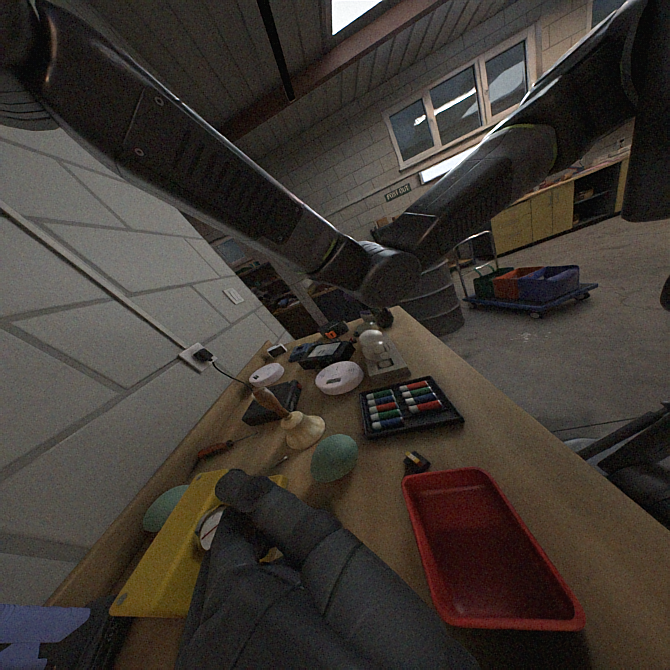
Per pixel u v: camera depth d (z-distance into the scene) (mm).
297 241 179
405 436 301
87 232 490
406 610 52
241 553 75
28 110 100
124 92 96
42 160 484
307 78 2027
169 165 115
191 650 52
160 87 101
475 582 162
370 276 232
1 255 346
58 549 260
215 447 422
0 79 81
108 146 102
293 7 1538
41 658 179
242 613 54
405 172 3174
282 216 161
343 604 53
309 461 326
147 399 425
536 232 3078
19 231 382
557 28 2388
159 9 1264
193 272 753
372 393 391
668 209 185
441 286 1663
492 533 181
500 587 155
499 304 1785
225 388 613
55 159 514
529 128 207
